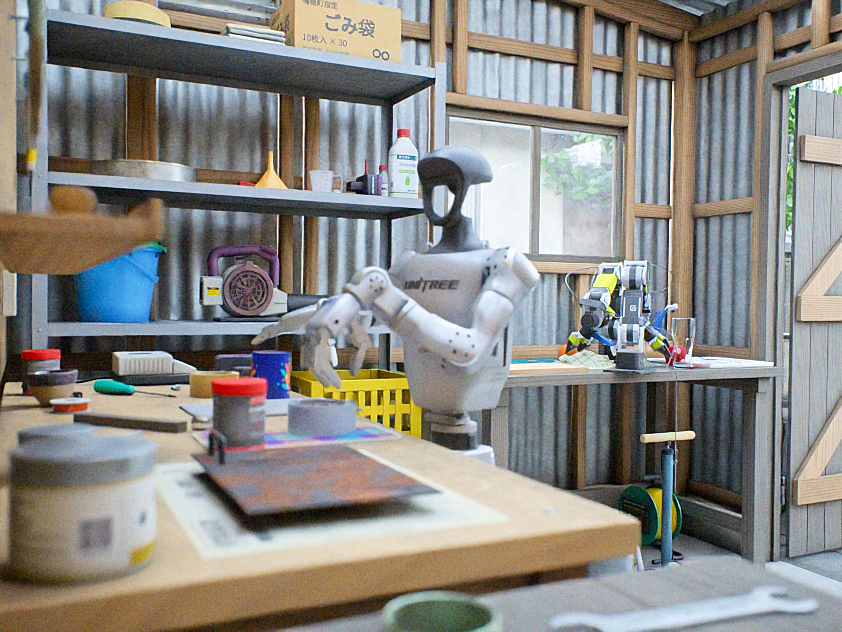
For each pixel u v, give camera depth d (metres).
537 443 3.442
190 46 2.404
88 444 0.669
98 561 0.615
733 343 3.489
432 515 0.813
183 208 2.697
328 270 3.034
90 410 1.534
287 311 2.586
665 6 3.606
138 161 2.284
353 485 0.845
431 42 3.140
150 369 1.956
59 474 0.605
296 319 1.679
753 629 0.593
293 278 2.969
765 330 3.237
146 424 1.306
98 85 2.662
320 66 2.588
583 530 0.779
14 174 1.420
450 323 1.303
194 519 0.790
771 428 3.260
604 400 3.605
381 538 0.734
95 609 0.590
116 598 0.596
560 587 0.672
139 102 2.652
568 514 0.825
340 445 1.074
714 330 3.599
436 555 0.710
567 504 0.865
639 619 0.598
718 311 3.580
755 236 3.297
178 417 1.455
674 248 3.691
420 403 1.489
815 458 3.306
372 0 3.077
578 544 0.777
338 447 1.060
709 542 3.501
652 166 3.680
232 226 2.864
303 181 2.938
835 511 3.404
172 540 0.723
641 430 3.704
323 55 2.436
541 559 0.759
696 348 3.648
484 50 3.294
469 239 1.472
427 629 0.554
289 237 2.880
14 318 2.574
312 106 2.906
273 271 2.565
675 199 3.687
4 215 0.559
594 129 3.483
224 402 1.105
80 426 1.008
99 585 0.610
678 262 3.668
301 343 2.988
